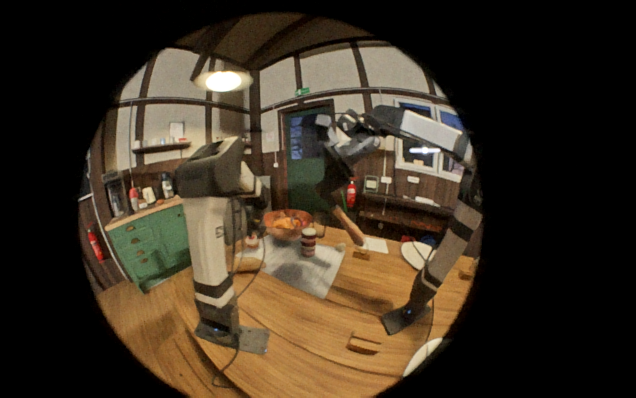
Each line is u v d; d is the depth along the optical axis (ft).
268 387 0.421
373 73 3.260
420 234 4.575
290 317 1.010
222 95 5.704
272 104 7.102
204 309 0.653
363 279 1.322
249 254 1.954
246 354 0.669
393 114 0.541
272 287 1.367
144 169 3.788
